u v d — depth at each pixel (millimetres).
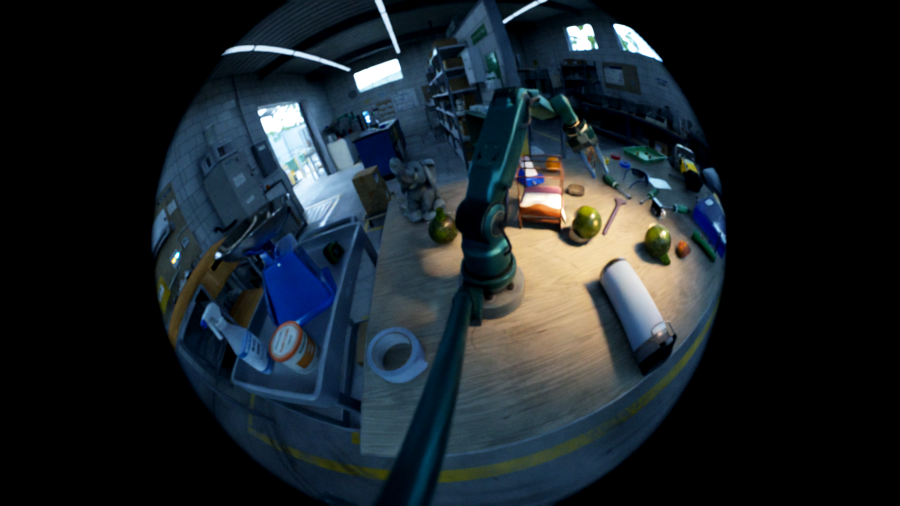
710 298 197
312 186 5653
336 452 741
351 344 1172
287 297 534
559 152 3102
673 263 354
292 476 477
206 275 786
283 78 3319
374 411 329
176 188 1026
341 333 504
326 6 1394
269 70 2450
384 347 429
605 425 561
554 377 305
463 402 318
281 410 958
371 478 609
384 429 297
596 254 482
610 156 907
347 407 395
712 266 244
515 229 647
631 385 223
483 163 333
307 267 562
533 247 569
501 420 275
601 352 303
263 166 2797
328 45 3094
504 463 610
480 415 292
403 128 7038
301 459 649
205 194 1615
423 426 98
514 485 483
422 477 62
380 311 531
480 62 1944
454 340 193
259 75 2418
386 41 4227
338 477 587
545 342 364
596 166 847
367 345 458
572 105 4298
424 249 684
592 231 471
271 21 898
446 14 3181
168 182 822
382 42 4229
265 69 2395
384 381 380
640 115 2311
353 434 848
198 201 1484
